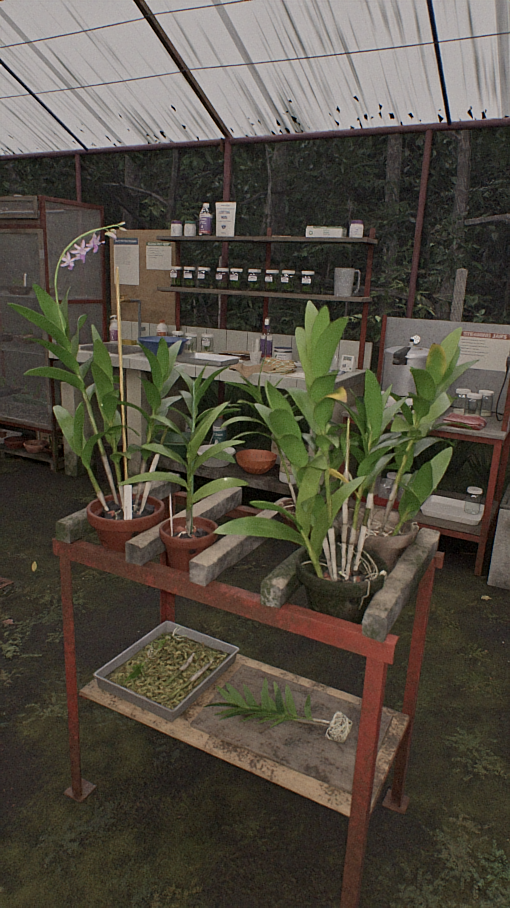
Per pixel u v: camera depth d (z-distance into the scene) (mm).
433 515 3008
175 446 3627
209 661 1658
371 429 1099
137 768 1684
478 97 2903
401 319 3327
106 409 1286
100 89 3520
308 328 928
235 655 1677
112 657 2164
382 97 3050
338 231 3192
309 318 931
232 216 3495
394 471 3605
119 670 1601
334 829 1523
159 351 1321
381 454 1098
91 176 4192
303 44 2837
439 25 2566
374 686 1089
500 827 1548
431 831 1528
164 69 3240
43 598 2529
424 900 1354
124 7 2890
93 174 4180
